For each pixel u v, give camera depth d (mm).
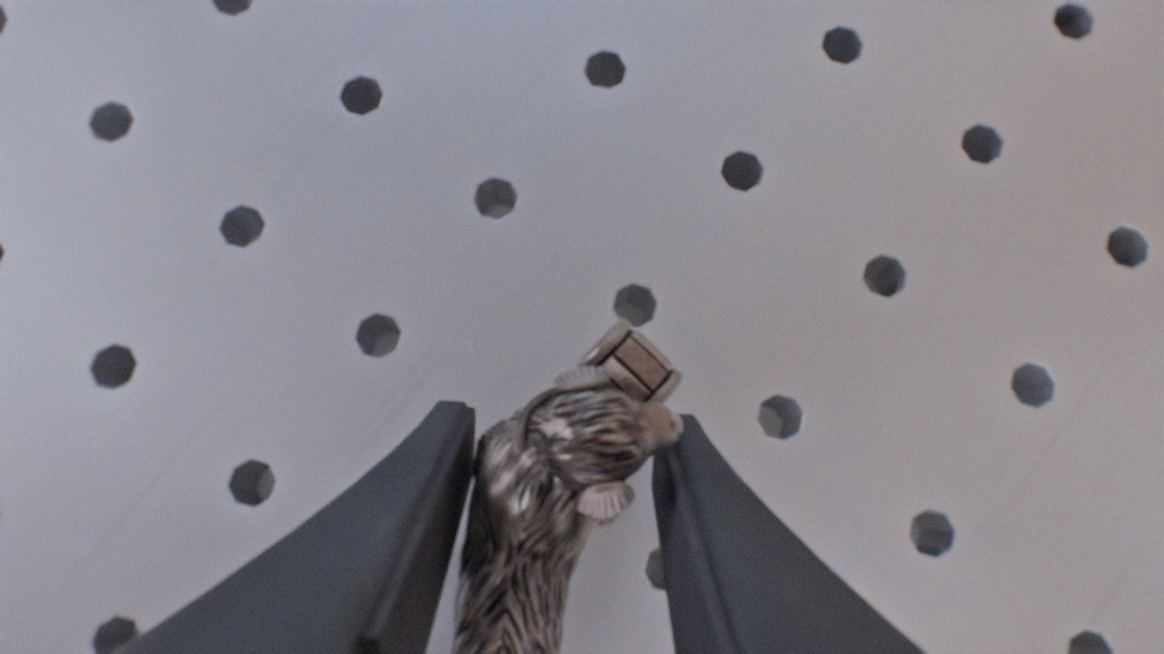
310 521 75
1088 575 125
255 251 131
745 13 140
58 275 129
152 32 137
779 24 140
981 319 132
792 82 138
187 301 129
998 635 123
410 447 95
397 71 137
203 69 136
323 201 132
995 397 129
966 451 128
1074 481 127
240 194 132
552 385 128
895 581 124
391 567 70
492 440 96
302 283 130
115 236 131
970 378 130
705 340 130
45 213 131
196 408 126
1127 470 128
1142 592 124
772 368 129
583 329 130
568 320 130
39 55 136
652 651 121
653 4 140
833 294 132
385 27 138
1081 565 125
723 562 72
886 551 125
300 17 138
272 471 136
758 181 138
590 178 134
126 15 138
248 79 136
